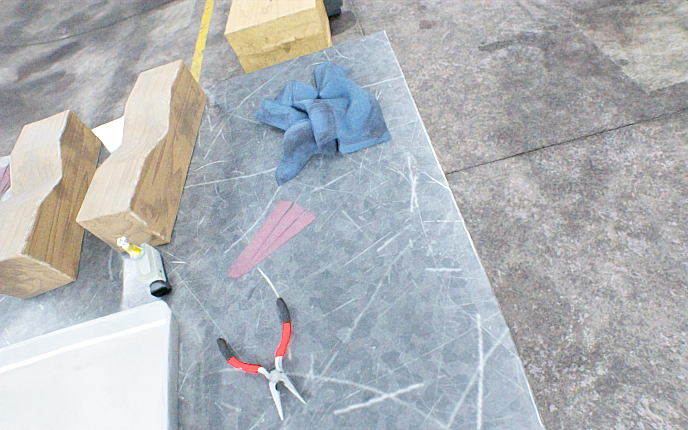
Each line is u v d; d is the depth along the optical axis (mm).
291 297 434
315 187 520
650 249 1186
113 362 438
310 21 1816
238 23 1846
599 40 1790
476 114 1696
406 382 356
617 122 1495
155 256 487
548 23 1951
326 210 493
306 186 525
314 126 518
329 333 400
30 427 417
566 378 1048
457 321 376
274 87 675
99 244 559
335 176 523
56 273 503
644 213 1258
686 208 1233
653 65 1619
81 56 3227
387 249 440
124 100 2545
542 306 1178
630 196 1306
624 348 1050
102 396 416
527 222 1349
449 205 454
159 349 434
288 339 401
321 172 533
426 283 406
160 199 520
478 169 1527
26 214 499
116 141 705
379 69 633
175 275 491
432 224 444
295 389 371
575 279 1198
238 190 551
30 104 2897
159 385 409
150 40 3018
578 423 978
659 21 1760
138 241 514
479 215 1410
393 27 2242
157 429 381
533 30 1943
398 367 365
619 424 958
